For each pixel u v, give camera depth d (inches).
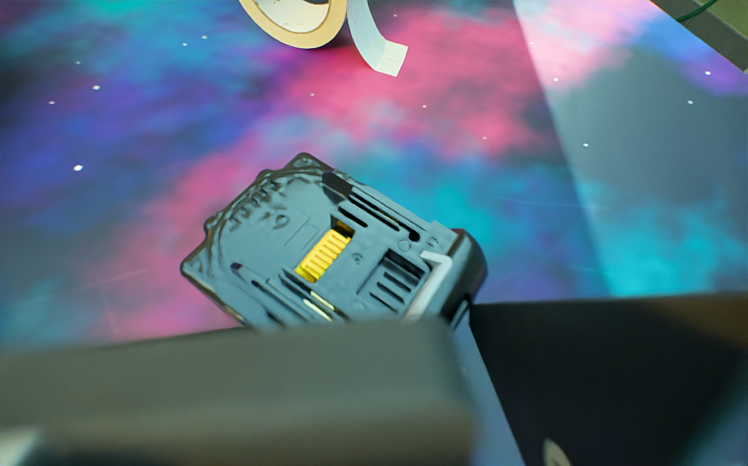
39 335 6.48
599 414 2.07
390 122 9.96
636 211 9.31
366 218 4.86
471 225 8.58
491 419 6.57
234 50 10.74
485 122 10.34
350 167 9.05
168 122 9.16
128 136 8.82
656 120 11.17
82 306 6.79
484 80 11.26
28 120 8.74
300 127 9.53
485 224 8.63
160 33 10.77
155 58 10.23
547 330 2.63
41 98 9.11
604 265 8.42
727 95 12.19
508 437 6.45
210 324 6.87
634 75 12.20
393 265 4.92
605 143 10.43
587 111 11.04
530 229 8.70
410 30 12.14
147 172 8.37
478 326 4.48
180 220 7.86
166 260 7.39
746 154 10.83
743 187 10.13
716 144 10.91
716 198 9.82
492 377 4.09
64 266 7.12
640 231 9.01
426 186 9.01
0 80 9.26
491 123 10.35
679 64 12.80
